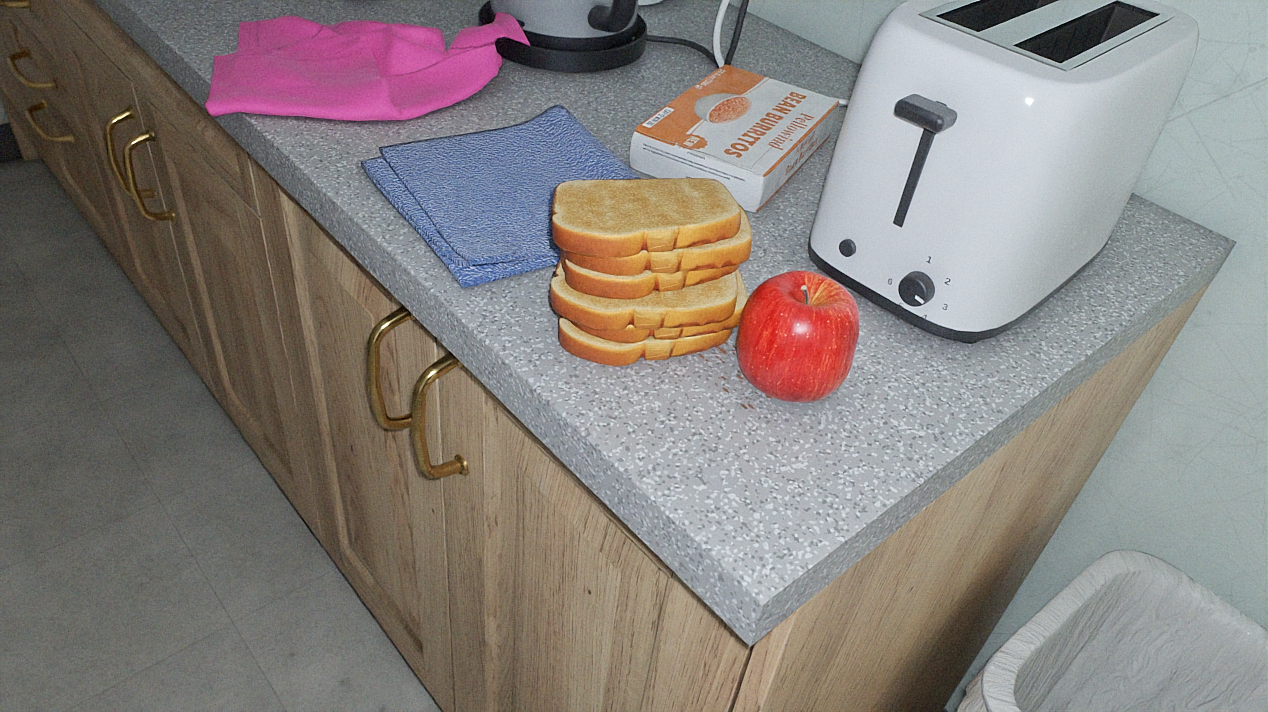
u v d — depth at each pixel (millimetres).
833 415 573
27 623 1382
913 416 580
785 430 558
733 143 766
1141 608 931
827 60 1026
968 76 551
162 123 1161
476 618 942
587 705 802
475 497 817
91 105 1480
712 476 522
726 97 836
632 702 742
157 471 1629
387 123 803
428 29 896
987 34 576
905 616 732
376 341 755
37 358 1813
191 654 1372
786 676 576
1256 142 766
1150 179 841
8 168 2316
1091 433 847
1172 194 831
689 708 653
